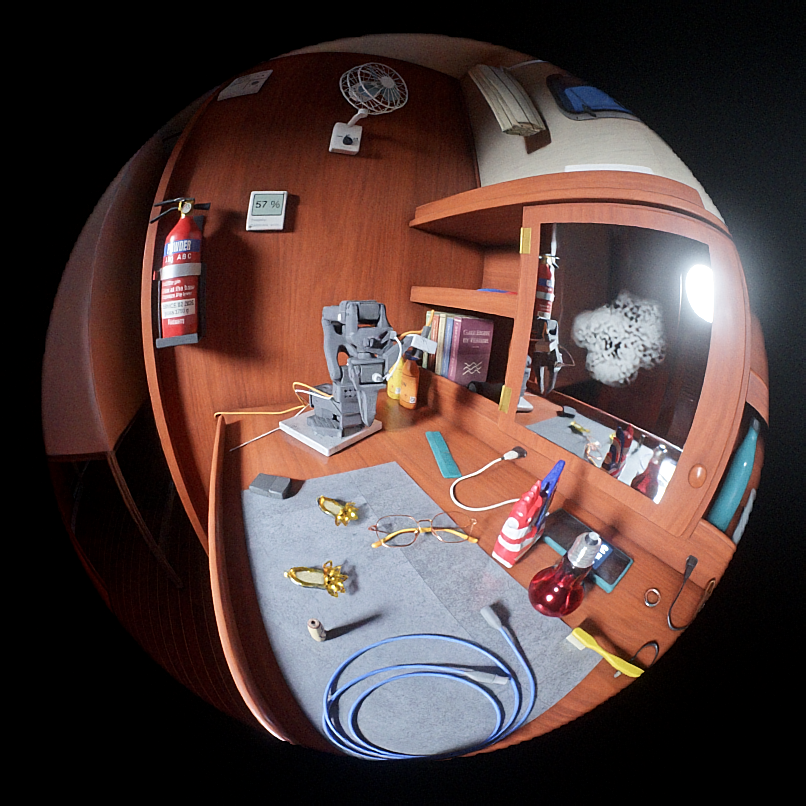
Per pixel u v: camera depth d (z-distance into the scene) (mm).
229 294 529
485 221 538
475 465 489
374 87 327
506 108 340
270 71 234
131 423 689
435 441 558
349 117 471
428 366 771
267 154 433
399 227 666
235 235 485
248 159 416
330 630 195
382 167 577
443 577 268
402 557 293
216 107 261
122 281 539
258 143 406
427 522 351
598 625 178
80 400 385
